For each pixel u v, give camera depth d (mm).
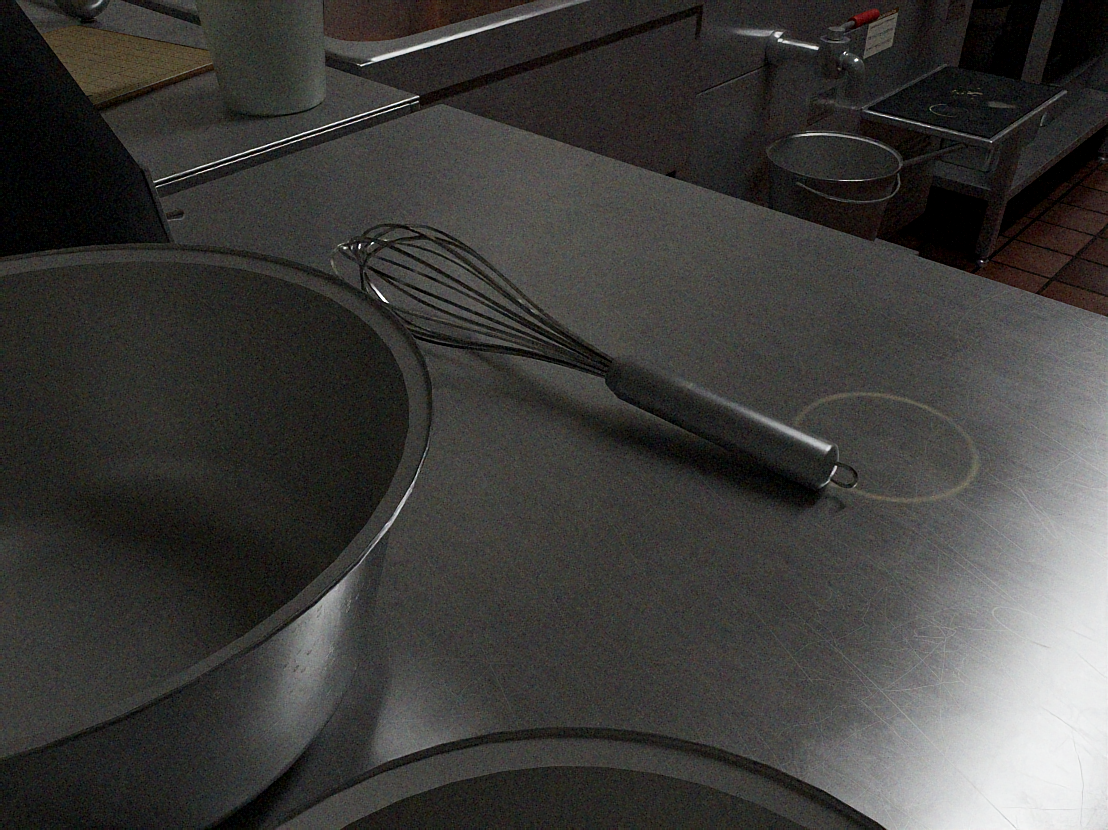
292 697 270
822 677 348
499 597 379
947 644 360
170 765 244
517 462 446
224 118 810
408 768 223
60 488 406
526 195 684
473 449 454
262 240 628
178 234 635
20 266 378
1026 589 382
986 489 430
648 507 421
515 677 348
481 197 681
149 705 211
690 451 452
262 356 388
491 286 525
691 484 433
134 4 1147
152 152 749
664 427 467
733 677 348
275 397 392
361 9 1515
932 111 2008
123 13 1078
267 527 403
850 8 1791
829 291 573
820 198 1601
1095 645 360
